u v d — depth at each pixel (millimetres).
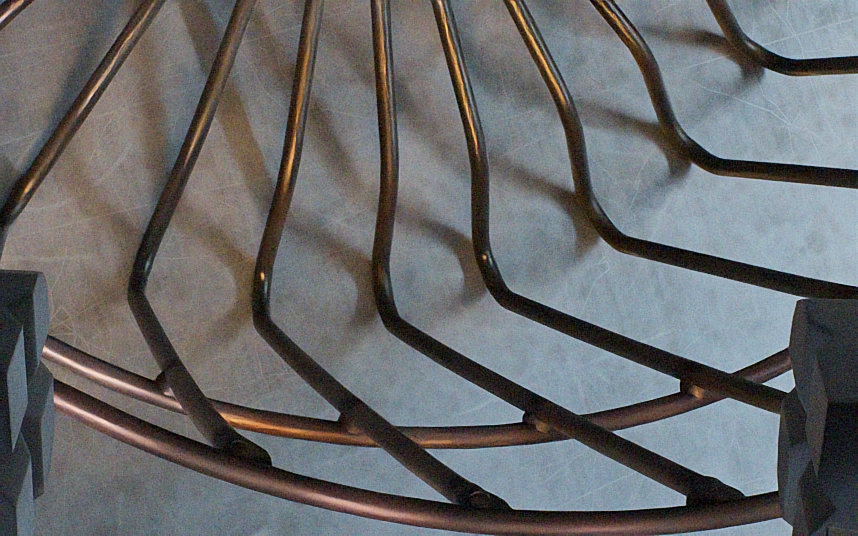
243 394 480
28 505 176
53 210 474
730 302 507
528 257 497
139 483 474
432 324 491
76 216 475
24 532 174
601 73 504
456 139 495
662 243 504
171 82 481
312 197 487
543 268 498
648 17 507
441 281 492
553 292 498
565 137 501
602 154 502
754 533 505
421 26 495
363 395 486
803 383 176
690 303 505
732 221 509
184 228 480
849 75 517
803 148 514
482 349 493
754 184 510
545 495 494
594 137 502
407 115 493
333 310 486
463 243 494
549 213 499
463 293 493
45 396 182
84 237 475
